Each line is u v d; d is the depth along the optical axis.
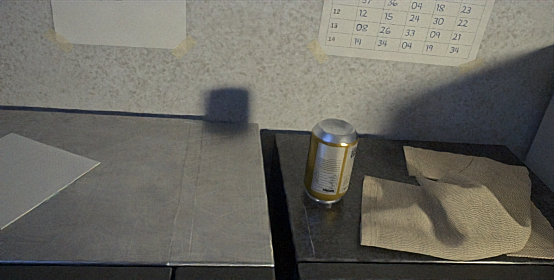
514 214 0.676
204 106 0.844
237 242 0.554
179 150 0.723
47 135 0.720
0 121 0.742
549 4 0.810
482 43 0.834
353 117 0.884
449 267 0.587
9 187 0.595
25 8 0.733
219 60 0.805
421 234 0.609
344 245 0.599
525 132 0.938
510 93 0.890
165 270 0.505
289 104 0.858
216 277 0.504
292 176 0.728
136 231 0.552
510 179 0.770
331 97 0.859
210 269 0.514
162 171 0.667
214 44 0.790
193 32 0.776
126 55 0.785
